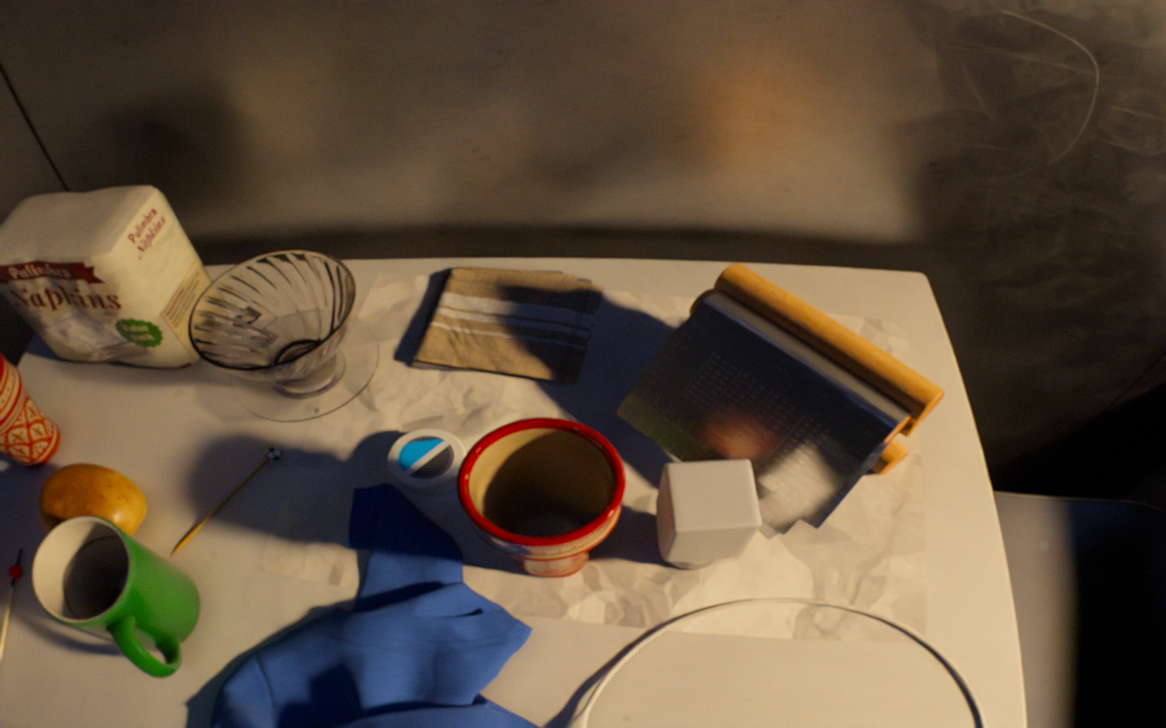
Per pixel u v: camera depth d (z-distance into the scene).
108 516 0.417
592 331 0.570
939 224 0.595
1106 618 0.698
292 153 0.532
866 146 0.521
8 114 0.444
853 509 0.483
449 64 0.462
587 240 0.635
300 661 0.405
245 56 0.438
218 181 0.554
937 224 0.595
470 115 0.506
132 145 0.504
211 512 0.469
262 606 0.435
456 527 0.473
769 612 0.440
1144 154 0.483
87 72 0.425
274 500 0.481
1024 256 0.623
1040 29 0.394
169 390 0.534
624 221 0.612
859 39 0.429
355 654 0.397
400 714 0.365
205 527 0.466
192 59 0.433
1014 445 0.996
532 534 0.463
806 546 0.467
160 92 0.457
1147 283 0.640
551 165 0.554
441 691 0.390
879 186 0.560
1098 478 1.125
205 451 0.502
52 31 0.379
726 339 0.464
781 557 0.463
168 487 0.483
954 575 0.452
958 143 0.508
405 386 0.538
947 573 0.453
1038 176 0.528
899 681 0.410
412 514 0.463
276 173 0.551
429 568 0.449
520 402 0.531
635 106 0.499
